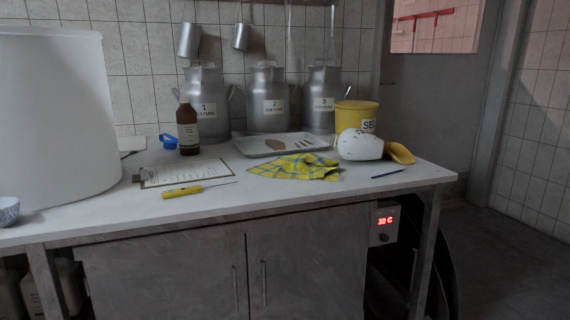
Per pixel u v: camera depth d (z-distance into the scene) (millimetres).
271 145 1489
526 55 2363
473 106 2622
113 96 1647
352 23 1935
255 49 1801
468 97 2578
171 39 1655
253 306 1121
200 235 954
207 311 1067
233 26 1730
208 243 995
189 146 1357
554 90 2210
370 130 1506
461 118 2619
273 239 1066
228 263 1039
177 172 1166
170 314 1026
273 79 1587
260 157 1356
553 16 2170
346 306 1264
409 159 1314
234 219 968
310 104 1726
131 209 896
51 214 868
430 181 1127
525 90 2395
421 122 2503
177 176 1127
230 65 1784
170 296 1007
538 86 2306
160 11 1603
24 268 1754
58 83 848
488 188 2738
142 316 997
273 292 1130
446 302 1436
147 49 1634
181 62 1701
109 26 1555
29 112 821
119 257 920
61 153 886
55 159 880
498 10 2424
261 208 947
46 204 896
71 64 867
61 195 910
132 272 945
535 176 2390
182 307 1033
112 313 963
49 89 836
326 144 1480
